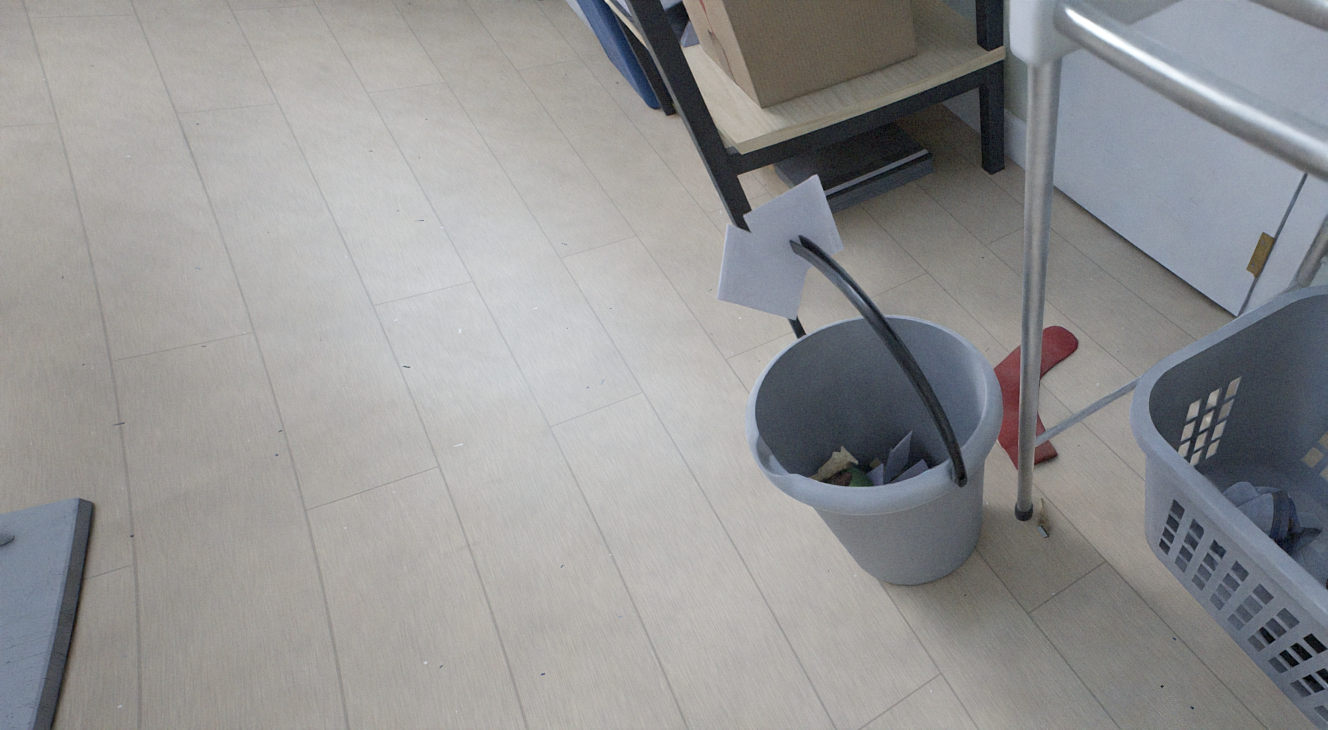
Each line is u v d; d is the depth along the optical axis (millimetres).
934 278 1104
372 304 1060
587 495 855
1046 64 351
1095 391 944
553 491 859
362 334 1023
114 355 988
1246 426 803
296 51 1459
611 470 878
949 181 1264
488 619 757
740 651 725
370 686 718
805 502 527
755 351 1008
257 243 1131
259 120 1320
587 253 1143
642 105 1412
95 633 763
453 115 1365
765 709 686
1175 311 1036
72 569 795
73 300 1045
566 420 929
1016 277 1099
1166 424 689
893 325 636
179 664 740
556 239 1162
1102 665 703
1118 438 891
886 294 1082
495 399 952
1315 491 810
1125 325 1023
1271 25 763
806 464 677
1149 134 974
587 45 1539
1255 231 901
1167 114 931
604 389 964
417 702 707
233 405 942
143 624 767
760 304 463
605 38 1368
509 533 823
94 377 965
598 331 1034
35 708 708
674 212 1212
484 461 888
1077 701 681
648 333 1032
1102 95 1016
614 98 1424
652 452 895
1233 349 658
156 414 931
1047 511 824
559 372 983
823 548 800
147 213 1160
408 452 897
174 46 1437
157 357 988
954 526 651
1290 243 866
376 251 1131
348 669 730
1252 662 701
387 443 906
